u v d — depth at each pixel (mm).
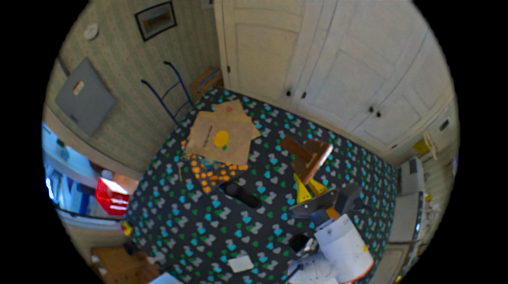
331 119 796
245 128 733
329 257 114
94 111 357
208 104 830
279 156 654
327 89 640
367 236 361
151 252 317
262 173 606
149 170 572
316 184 254
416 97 236
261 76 794
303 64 584
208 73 1356
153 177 554
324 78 589
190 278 280
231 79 917
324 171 610
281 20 425
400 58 206
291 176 599
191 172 592
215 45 1179
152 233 387
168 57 913
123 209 962
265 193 556
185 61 1149
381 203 458
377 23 181
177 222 450
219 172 596
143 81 710
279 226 472
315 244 406
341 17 275
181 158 599
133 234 344
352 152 668
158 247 349
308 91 715
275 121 770
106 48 291
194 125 738
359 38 306
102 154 519
